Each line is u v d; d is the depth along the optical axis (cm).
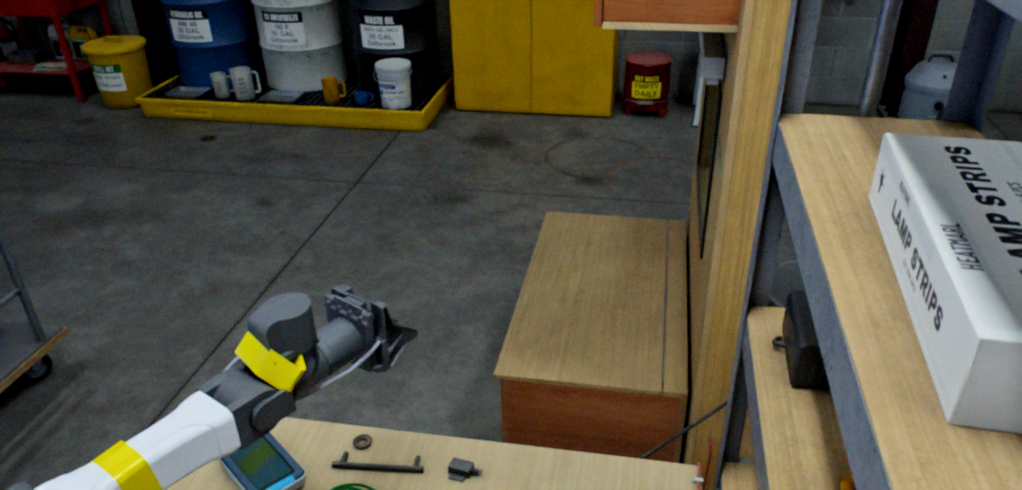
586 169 455.4
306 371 91.2
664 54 522.1
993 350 46.4
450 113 541.7
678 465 133.2
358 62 533.8
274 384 87.7
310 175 454.2
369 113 510.4
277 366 87.1
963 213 60.0
